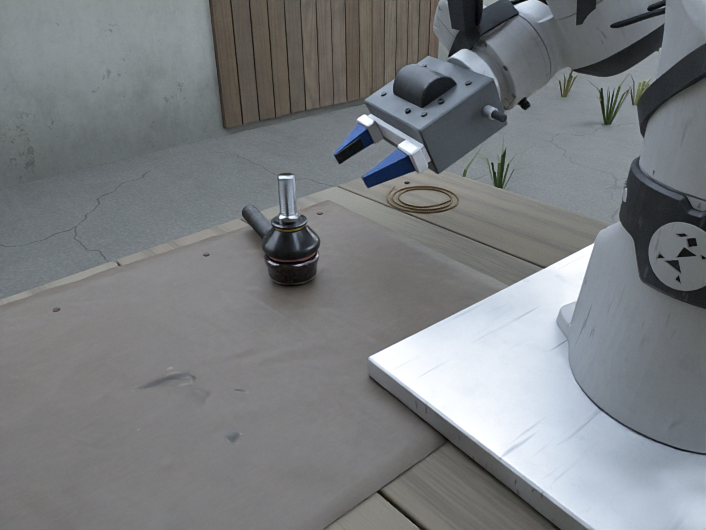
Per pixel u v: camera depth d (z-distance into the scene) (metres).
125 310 0.475
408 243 0.581
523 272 0.527
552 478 0.295
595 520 0.271
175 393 0.383
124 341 0.436
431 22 4.836
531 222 0.626
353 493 0.309
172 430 0.352
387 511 0.300
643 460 0.304
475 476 0.320
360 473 0.322
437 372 0.374
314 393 0.382
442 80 0.516
